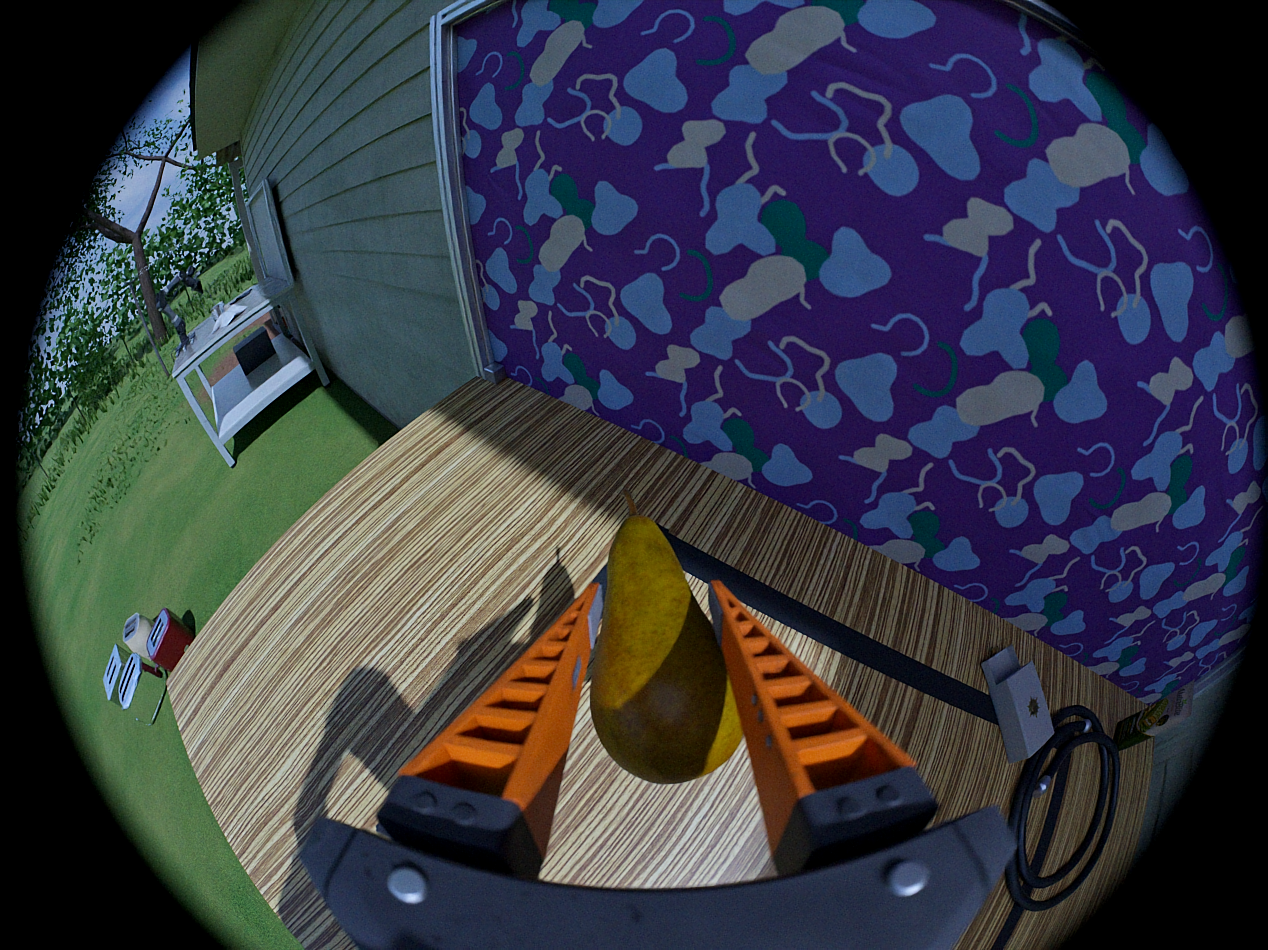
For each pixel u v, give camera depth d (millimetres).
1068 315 173
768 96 214
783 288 341
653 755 125
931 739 300
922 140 172
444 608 407
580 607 149
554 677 96
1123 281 110
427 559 447
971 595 408
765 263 334
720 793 291
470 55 271
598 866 238
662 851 251
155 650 613
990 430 289
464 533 476
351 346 1532
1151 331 105
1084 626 285
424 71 395
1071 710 252
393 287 960
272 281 1721
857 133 201
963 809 230
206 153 853
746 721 93
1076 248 134
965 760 272
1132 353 133
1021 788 211
